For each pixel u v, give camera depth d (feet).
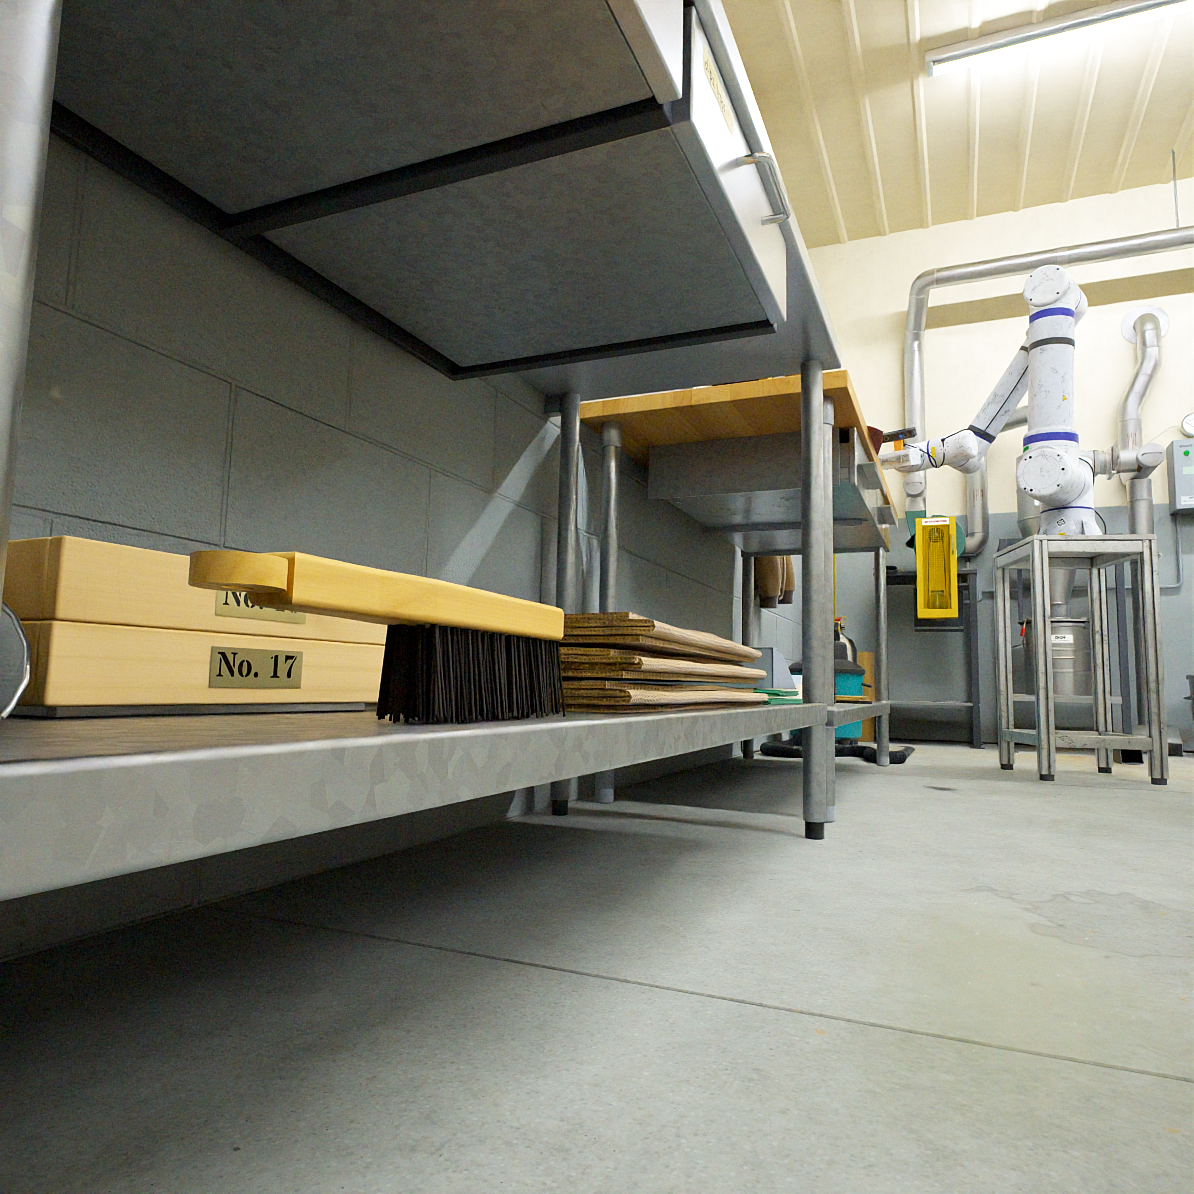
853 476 6.199
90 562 1.374
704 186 2.681
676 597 8.375
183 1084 1.730
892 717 14.870
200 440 3.124
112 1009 2.109
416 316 3.724
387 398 4.164
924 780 8.061
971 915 3.191
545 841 4.492
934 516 14.085
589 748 1.754
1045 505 9.060
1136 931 3.024
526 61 2.182
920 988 2.391
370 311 3.770
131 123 2.464
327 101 2.351
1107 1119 1.674
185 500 3.056
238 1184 1.394
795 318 4.470
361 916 2.988
